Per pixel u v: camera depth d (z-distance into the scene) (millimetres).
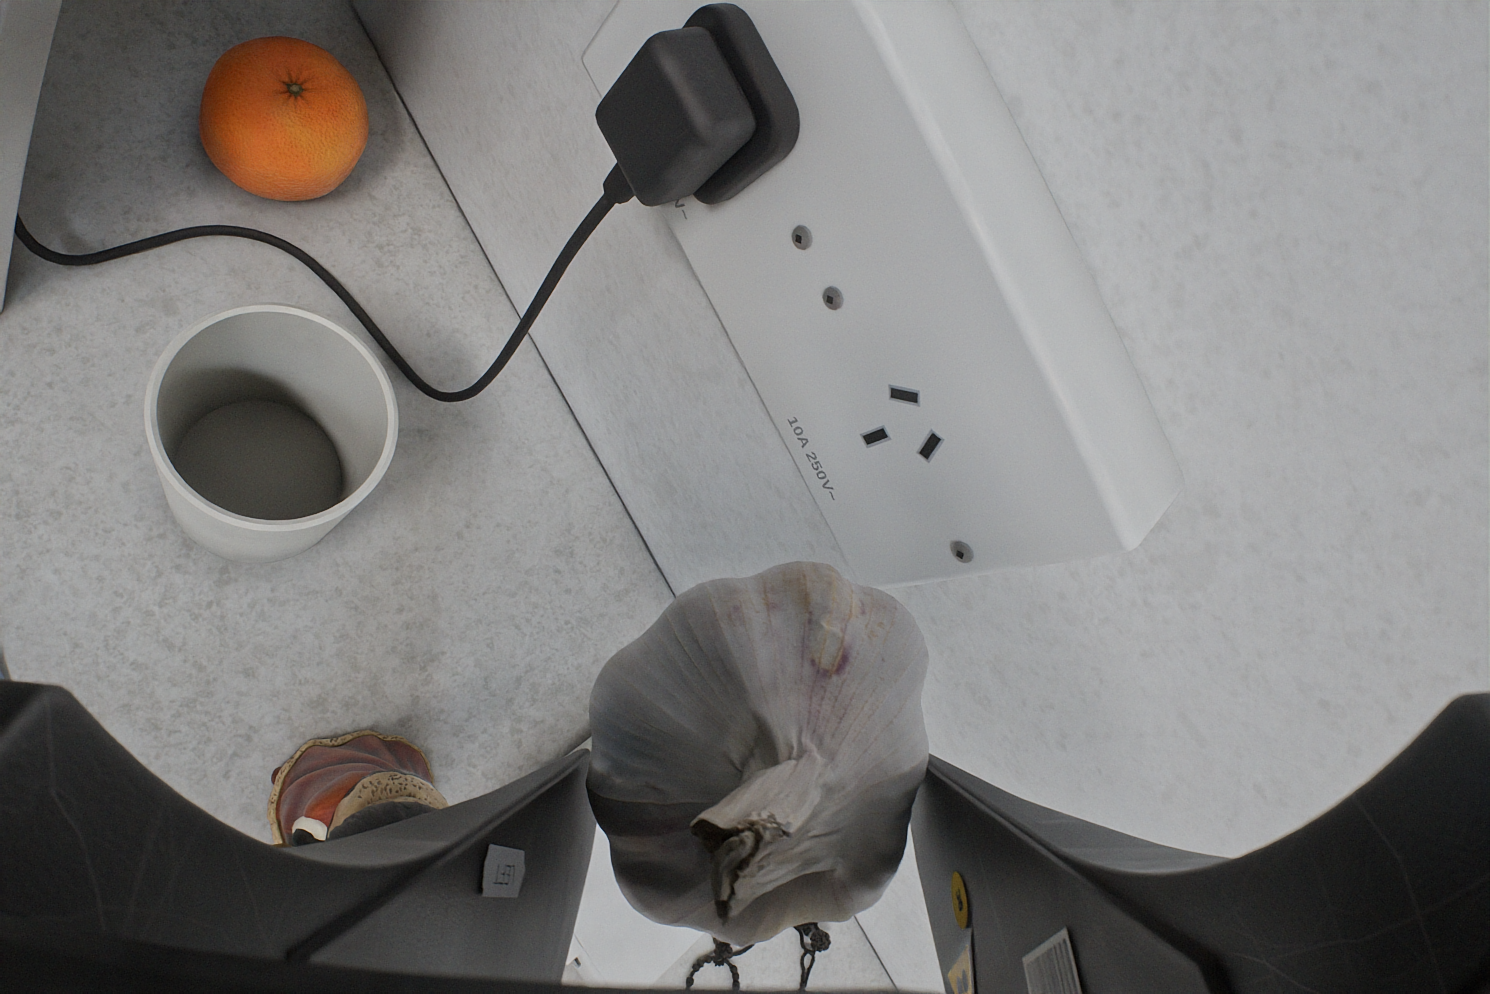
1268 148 145
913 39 160
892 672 119
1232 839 221
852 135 170
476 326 353
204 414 281
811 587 121
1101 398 171
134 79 290
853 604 122
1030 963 81
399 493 321
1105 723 236
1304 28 131
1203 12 142
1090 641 227
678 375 307
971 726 279
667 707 112
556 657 343
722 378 289
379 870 64
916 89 157
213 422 284
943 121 159
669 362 307
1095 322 176
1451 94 119
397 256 339
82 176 275
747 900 84
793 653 113
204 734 266
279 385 282
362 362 244
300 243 317
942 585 259
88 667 250
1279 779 202
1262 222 152
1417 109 124
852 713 111
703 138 164
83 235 272
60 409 259
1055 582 227
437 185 356
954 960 109
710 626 115
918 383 187
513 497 347
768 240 199
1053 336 165
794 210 190
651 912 116
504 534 341
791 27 167
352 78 300
